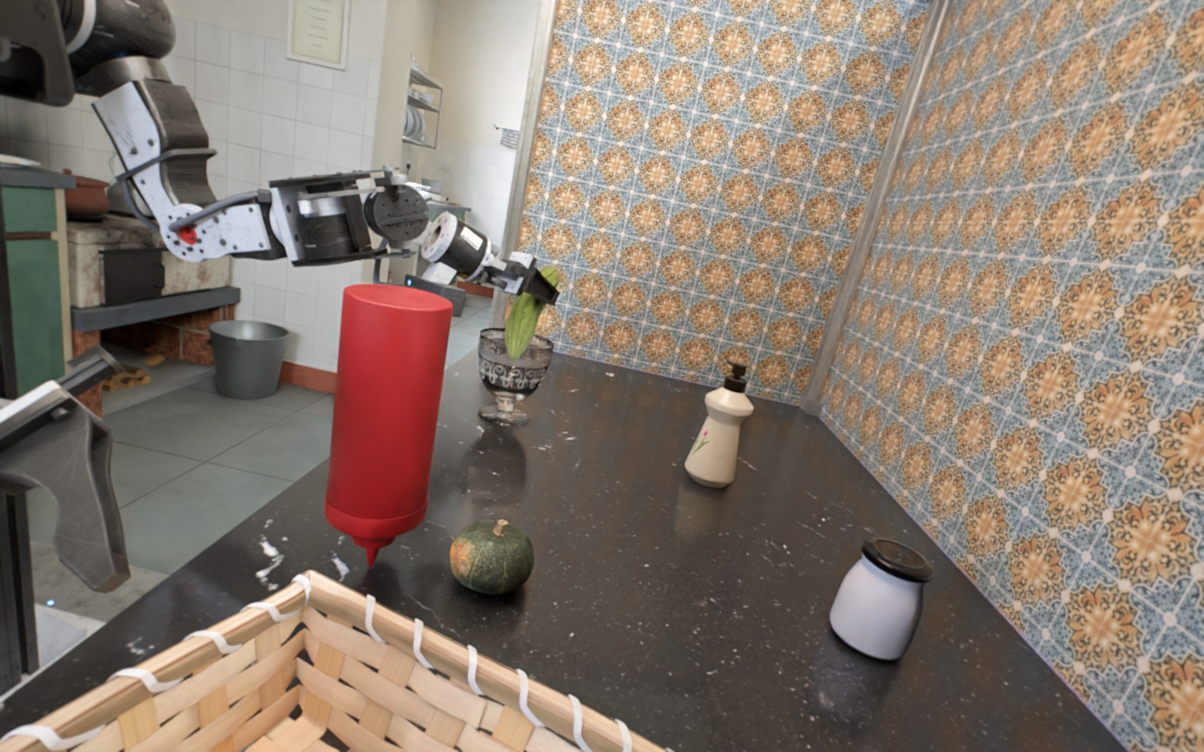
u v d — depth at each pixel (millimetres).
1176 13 595
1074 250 661
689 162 1240
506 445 801
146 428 2128
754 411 1242
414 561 519
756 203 1254
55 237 1824
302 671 352
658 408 1116
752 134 1217
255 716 328
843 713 452
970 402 785
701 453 807
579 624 485
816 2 1144
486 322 5051
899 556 521
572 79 1212
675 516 706
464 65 5673
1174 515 485
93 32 531
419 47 5391
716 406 783
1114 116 646
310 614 352
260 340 2453
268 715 336
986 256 823
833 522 787
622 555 599
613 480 766
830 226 1256
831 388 1275
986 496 714
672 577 580
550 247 1309
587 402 1058
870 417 1063
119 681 259
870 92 1181
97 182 2061
